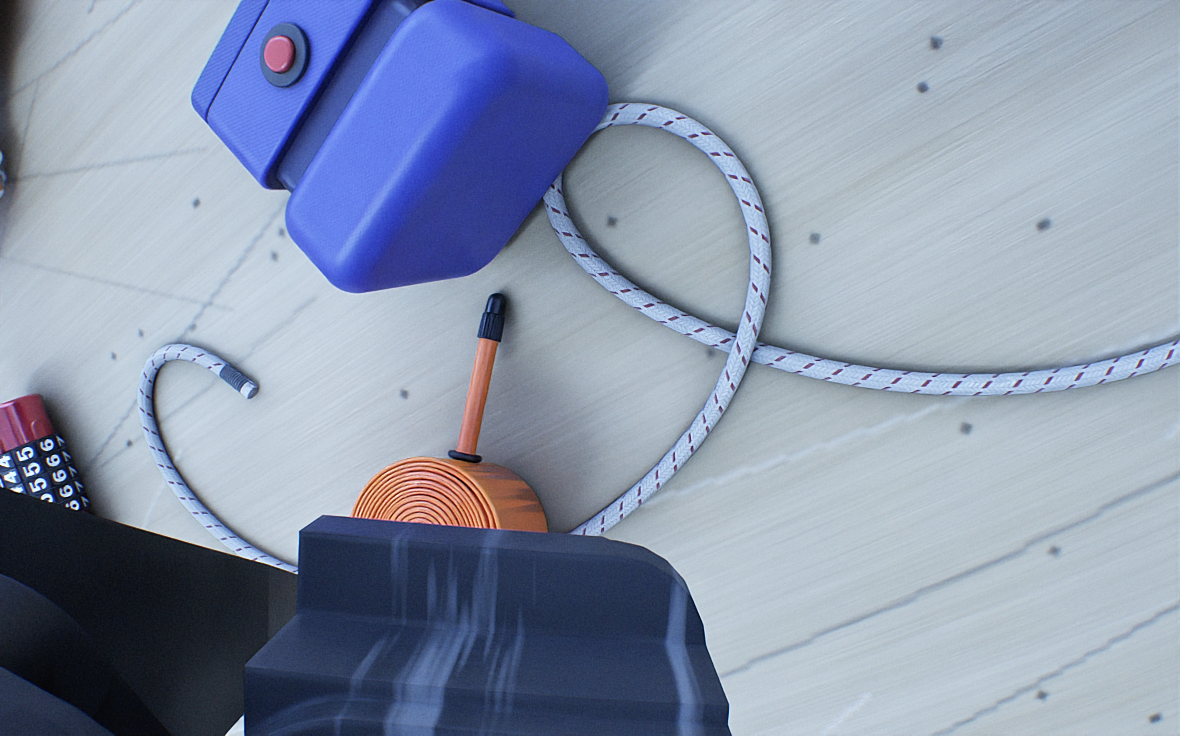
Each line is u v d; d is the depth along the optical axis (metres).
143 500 0.371
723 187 0.257
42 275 0.364
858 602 0.270
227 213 0.320
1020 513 0.247
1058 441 0.239
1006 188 0.230
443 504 0.260
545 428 0.294
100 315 0.356
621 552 0.063
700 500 0.281
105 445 0.372
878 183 0.242
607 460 0.289
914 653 0.267
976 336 0.242
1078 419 0.236
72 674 0.050
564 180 0.273
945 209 0.237
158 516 0.369
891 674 0.272
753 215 0.250
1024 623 0.253
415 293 0.300
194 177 0.322
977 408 0.246
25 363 0.381
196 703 0.105
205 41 0.308
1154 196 0.217
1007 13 0.220
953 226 0.237
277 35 0.215
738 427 0.271
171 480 0.354
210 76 0.229
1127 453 0.233
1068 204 0.225
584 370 0.285
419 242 0.228
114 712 0.056
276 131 0.222
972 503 0.252
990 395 0.244
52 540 0.079
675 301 0.270
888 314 0.249
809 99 0.243
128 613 0.091
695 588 0.288
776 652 0.284
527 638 0.061
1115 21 0.211
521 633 0.062
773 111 0.247
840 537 0.268
